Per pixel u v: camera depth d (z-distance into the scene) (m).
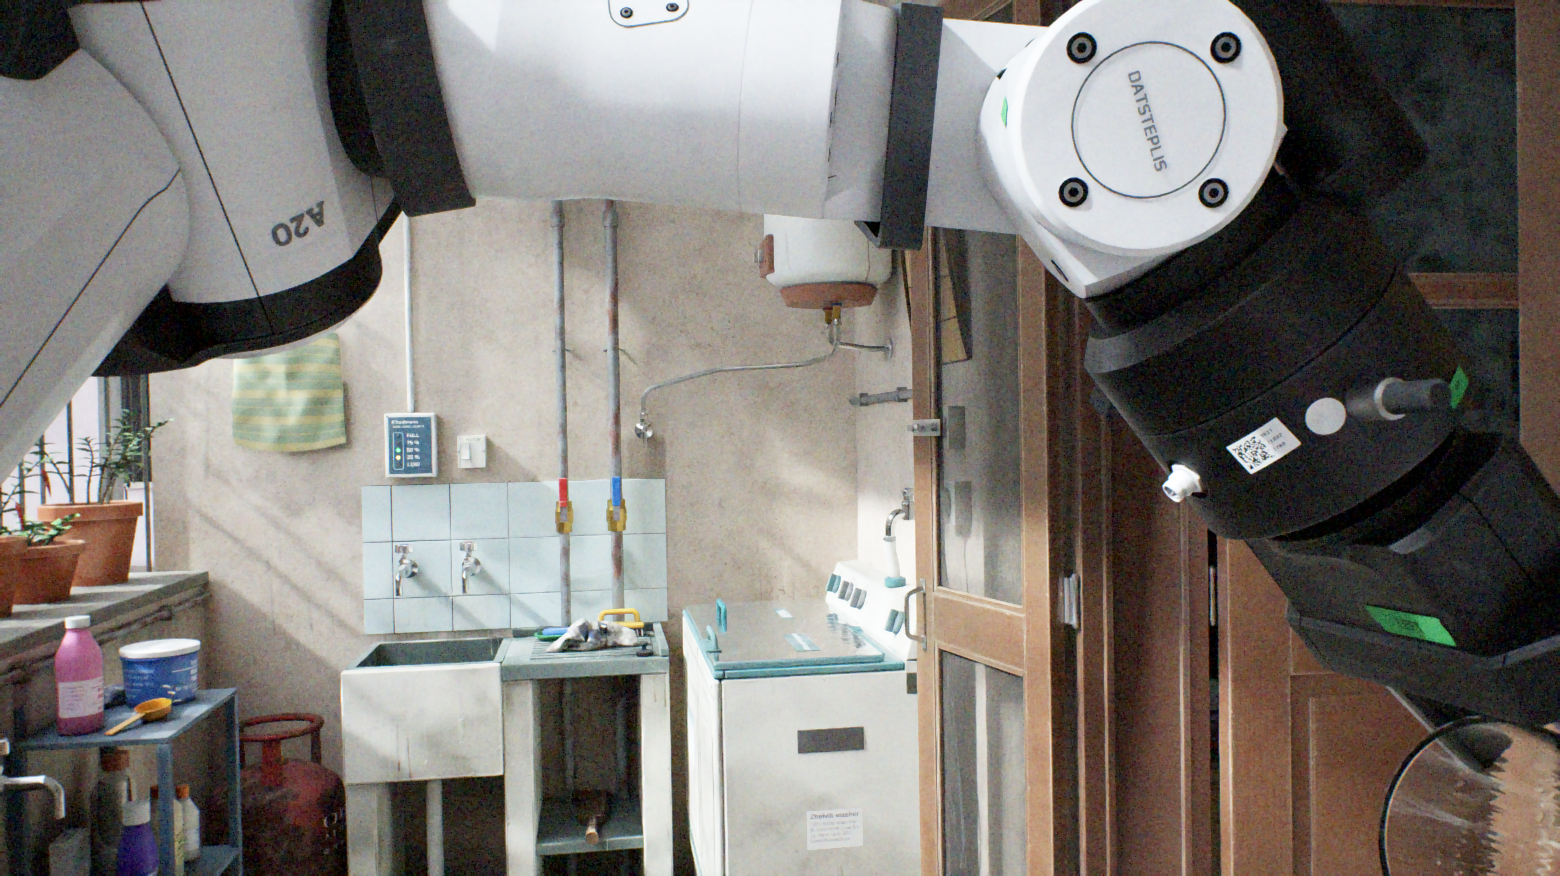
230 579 3.030
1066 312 1.804
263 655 3.045
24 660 2.071
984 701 1.974
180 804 2.252
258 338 0.339
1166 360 0.319
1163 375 0.322
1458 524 0.314
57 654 2.058
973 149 0.376
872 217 0.372
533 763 2.790
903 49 0.357
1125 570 1.770
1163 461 0.350
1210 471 0.333
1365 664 0.374
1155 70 0.276
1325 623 0.382
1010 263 1.867
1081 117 0.280
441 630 3.113
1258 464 0.321
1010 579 1.888
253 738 2.711
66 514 2.661
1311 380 0.308
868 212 0.371
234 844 2.416
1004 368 1.891
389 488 3.087
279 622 3.050
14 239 0.240
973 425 1.987
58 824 2.185
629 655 2.837
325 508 3.065
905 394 2.674
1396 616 0.341
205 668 3.016
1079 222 0.285
